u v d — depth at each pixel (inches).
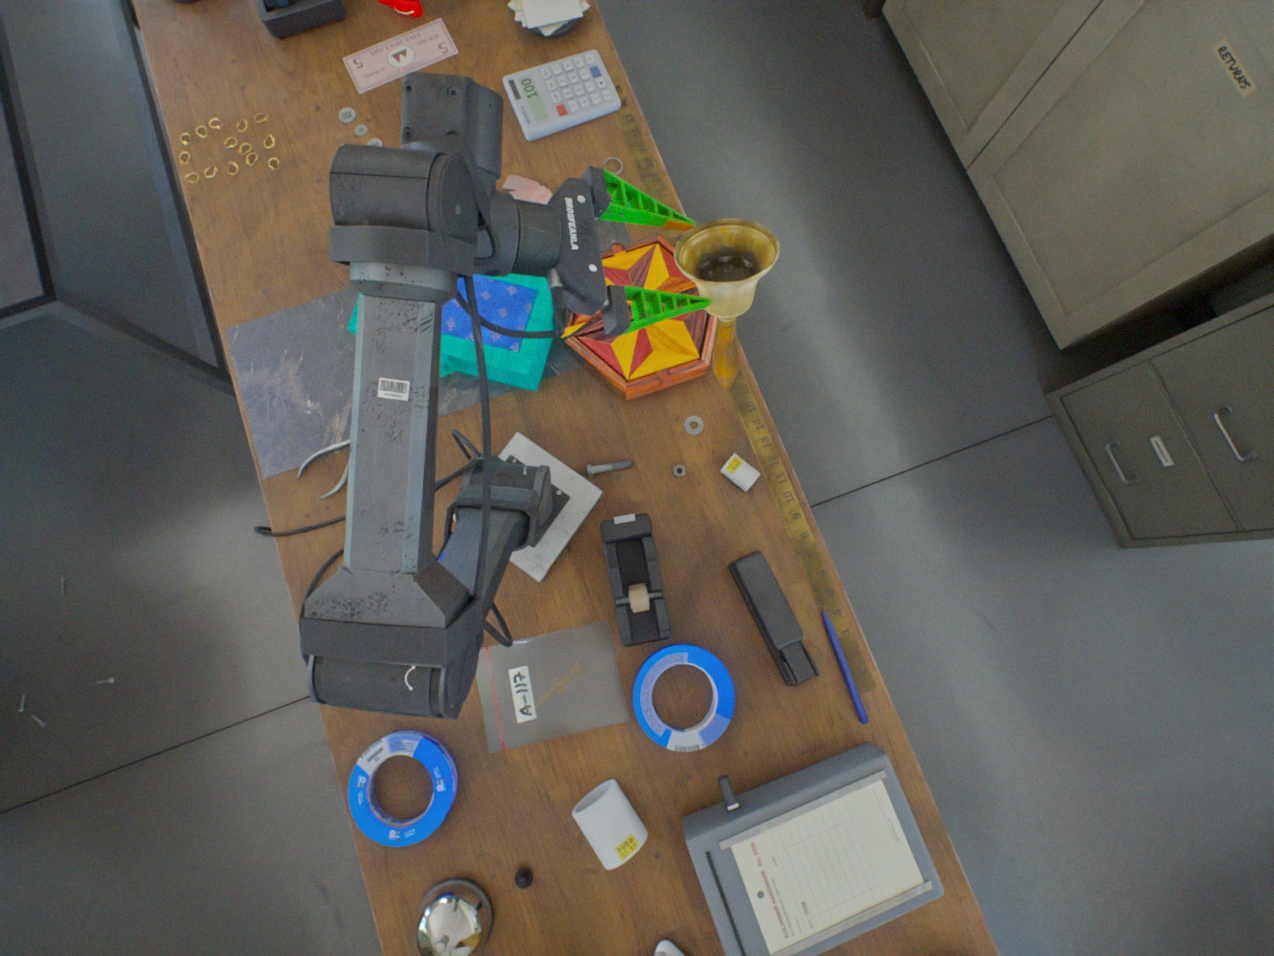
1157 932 60.21
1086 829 61.89
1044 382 70.45
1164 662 64.84
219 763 62.94
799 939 25.40
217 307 33.41
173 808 62.17
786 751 29.31
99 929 60.17
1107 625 65.53
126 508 67.72
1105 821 62.02
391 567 13.76
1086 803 62.33
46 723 63.46
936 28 68.97
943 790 62.54
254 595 66.02
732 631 30.32
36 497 67.93
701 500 31.51
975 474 68.49
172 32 36.59
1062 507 67.83
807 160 75.63
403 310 13.25
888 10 74.73
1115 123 53.54
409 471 13.57
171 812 62.10
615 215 19.41
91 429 69.34
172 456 68.78
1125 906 60.62
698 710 29.65
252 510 67.69
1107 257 58.73
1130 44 50.14
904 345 71.26
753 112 76.85
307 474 31.74
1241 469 51.53
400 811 28.82
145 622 65.49
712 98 77.21
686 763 29.21
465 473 25.05
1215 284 61.31
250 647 65.04
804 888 25.79
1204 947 59.97
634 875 28.33
